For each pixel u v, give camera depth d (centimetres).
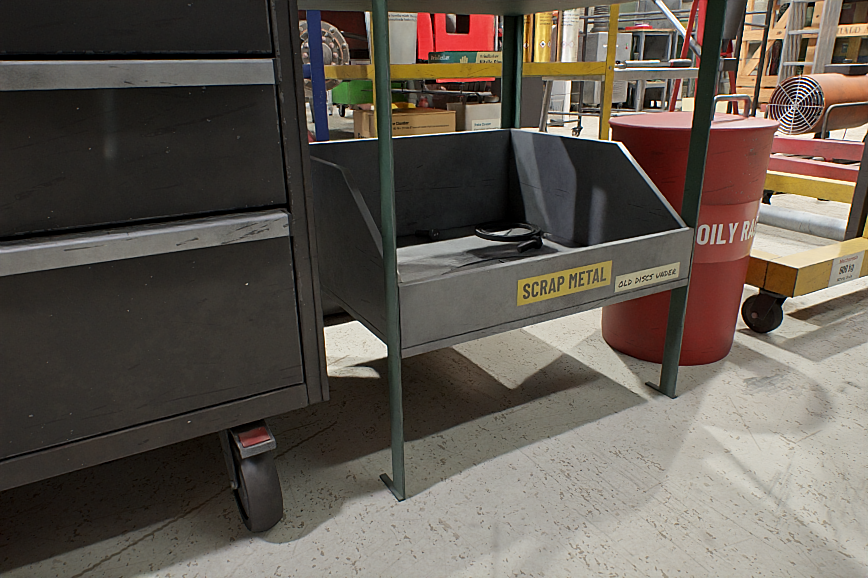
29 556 70.6
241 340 64.6
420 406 100.5
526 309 79.7
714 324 110.2
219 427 66.2
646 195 97.0
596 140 104.4
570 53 184.3
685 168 100.3
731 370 110.9
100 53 51.4
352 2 89.8
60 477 84.2
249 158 59.7
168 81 52.0
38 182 51.8
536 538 72.2
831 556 69.0
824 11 595.0
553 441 90.7
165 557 70.2
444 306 73.0
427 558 69.5
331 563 69.0
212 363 63.8
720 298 108.4
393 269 68.4
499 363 114.6
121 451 61.8
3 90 46.8
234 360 64.9
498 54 170.1
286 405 69.5
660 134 100.2
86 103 51.8
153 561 69.6
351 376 110.6
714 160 98.9
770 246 184.5
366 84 636.7
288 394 69.2
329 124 594.4
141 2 51.7
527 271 77.9
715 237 103.6
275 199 62.1
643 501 78.1
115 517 76.6
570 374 110.2
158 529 74.5
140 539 72.9
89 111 52.1
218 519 76.0
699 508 76.7
